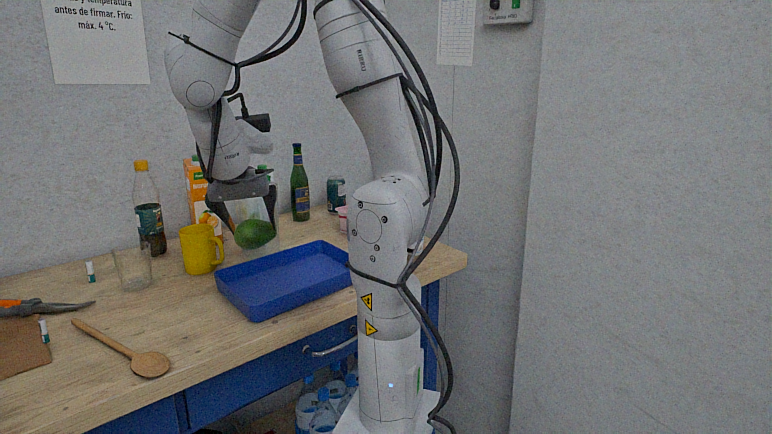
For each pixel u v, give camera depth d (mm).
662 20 853
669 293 930
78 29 1080
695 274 886
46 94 1068
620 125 947
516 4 1121
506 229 1319
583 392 1131
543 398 1233
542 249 1151
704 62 814
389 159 603
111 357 789
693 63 827
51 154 1098
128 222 1240
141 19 1160
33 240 1109
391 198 539
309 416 1287
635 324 997
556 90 1045
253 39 1361
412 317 599
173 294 1004
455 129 1405
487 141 1316
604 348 1065
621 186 968
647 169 921
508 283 1349
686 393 939
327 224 1440
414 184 588
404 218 542
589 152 1010
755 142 777
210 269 1107
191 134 1300
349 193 1722
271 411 1694
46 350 799
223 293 985
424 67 1463
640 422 1028
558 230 1105
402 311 585
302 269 1120
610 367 1062
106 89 1143
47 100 1071
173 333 859
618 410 1065
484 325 1457
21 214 1084
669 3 840
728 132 804
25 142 1061
